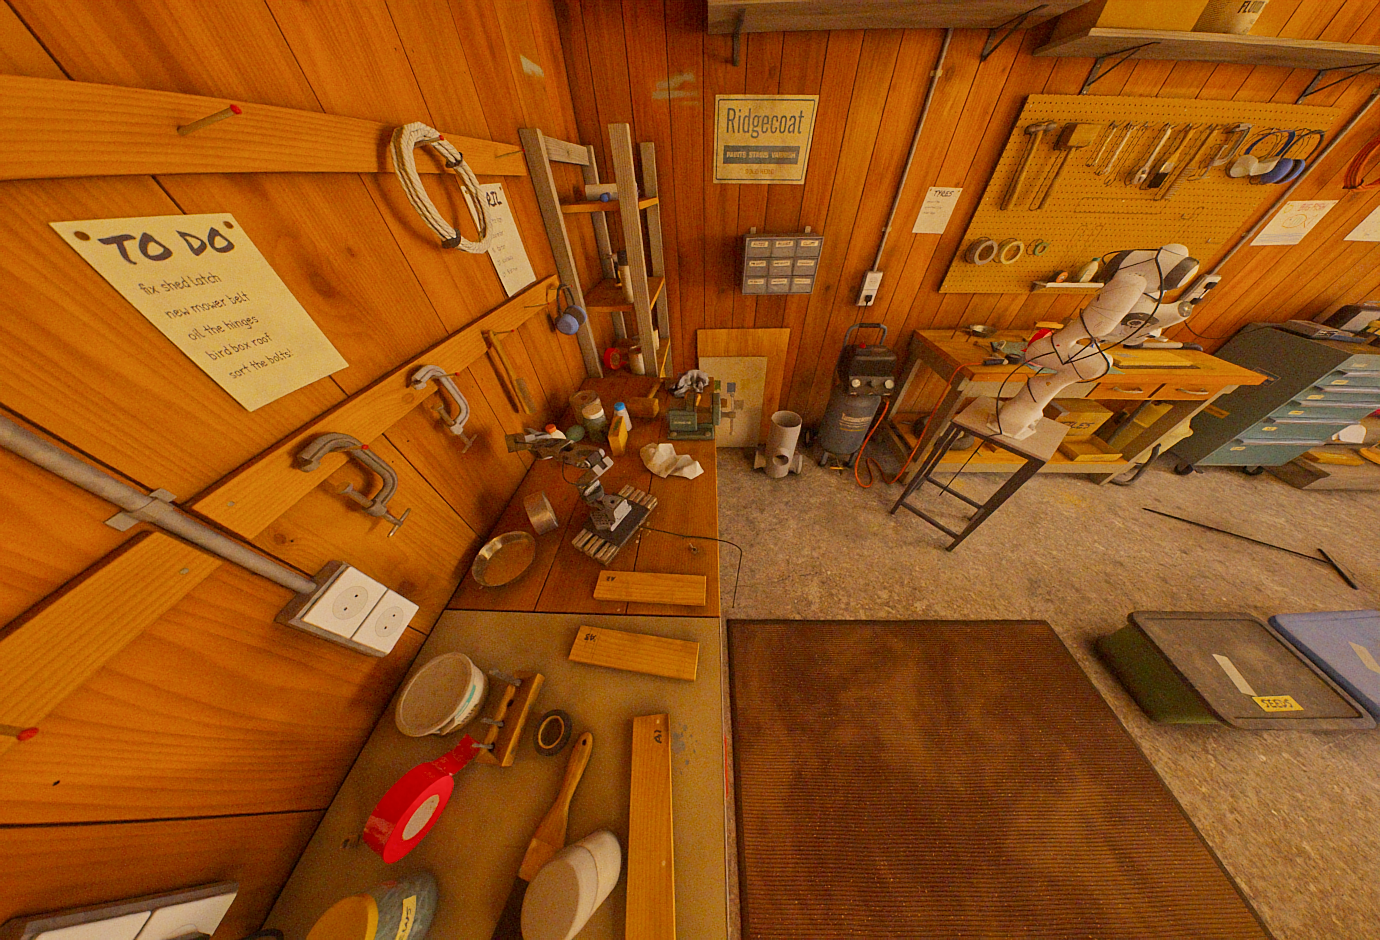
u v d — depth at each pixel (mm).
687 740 519
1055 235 1562
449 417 652
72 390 265
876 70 1223
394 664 579
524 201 986
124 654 293
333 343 479
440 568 686
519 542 804
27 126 226
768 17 1045
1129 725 1177
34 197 241
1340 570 1585
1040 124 1273
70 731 261
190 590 338
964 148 1372
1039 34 1132
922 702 1257
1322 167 1322
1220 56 1081
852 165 1432
